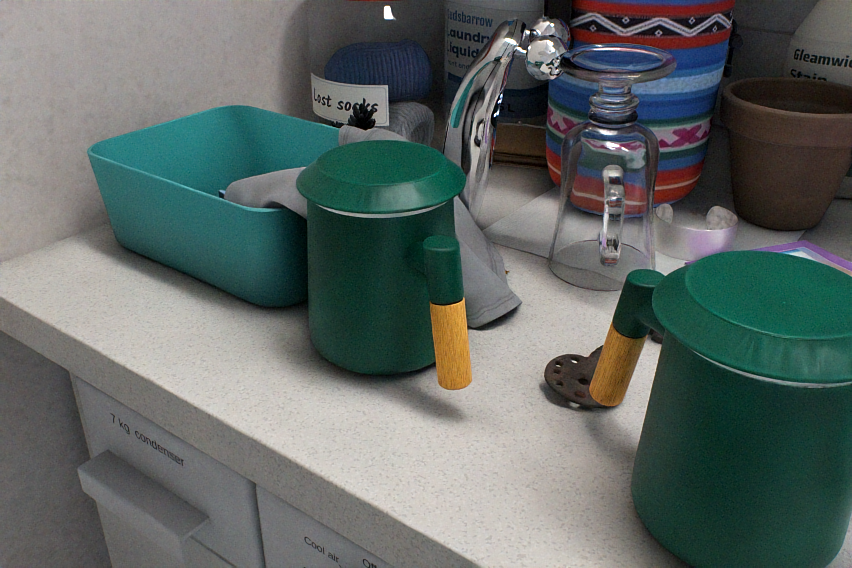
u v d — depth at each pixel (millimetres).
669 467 333
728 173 757
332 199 418
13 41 564
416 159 448
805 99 667
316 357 489
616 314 387
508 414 441
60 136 611
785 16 798
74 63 604
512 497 385
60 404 679
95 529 747
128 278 576
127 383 488
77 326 519
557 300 549
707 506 323
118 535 701
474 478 397
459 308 412
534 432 427
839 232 644
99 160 574
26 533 688
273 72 761
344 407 446
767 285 321
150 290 561
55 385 670
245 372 475
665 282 338
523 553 355
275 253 510
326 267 444
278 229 502
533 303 546
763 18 810
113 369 492
